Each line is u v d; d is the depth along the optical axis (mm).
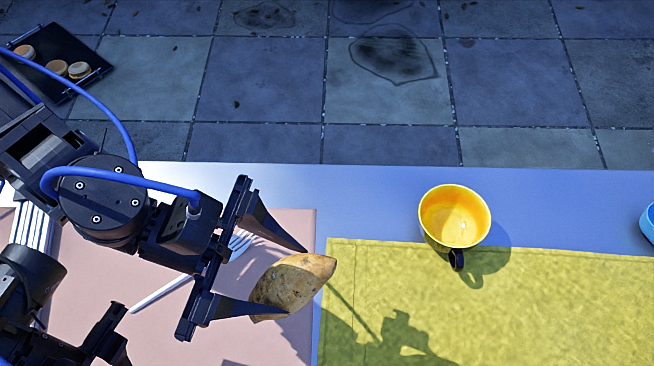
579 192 775
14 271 418
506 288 686
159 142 1978
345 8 2416
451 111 2033
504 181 790
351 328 661
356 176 802
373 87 2118
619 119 1987
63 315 684
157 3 2474
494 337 650
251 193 461
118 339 489
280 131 1995
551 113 2013
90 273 718
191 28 2361
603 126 1970
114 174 294
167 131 2009
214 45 2290
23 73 2174
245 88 2132
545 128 1972
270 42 2292
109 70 2215
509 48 2232
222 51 2266
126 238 385
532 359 633
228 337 662
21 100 403
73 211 336
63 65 2130
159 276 713
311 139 1968
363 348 646
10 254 432
